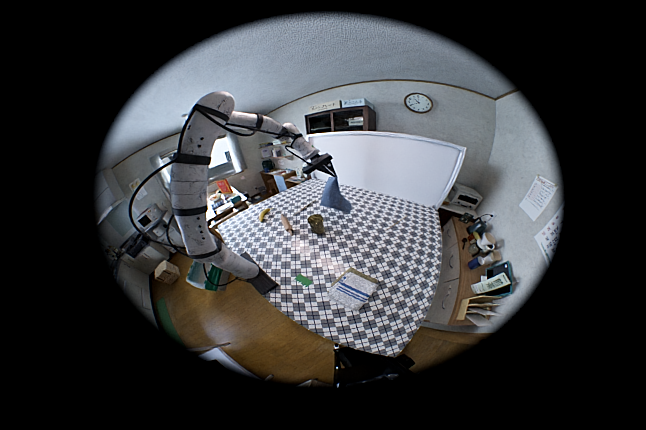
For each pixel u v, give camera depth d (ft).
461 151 1.220
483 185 1.679
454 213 2.270
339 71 1.402
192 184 0.399
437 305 0.641
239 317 1.118
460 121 1.300
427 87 1.071
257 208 2.759
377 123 3.143
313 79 1.913
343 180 3.770
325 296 0.934
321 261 1.458
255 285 0.942
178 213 0.342
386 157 2.497
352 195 3.152
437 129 2.057
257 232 1.984
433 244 1.424
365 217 2.303
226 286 2.203
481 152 1.376
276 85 1.970
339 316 0.658
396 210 2.431
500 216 0.800
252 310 1.582
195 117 0.214
